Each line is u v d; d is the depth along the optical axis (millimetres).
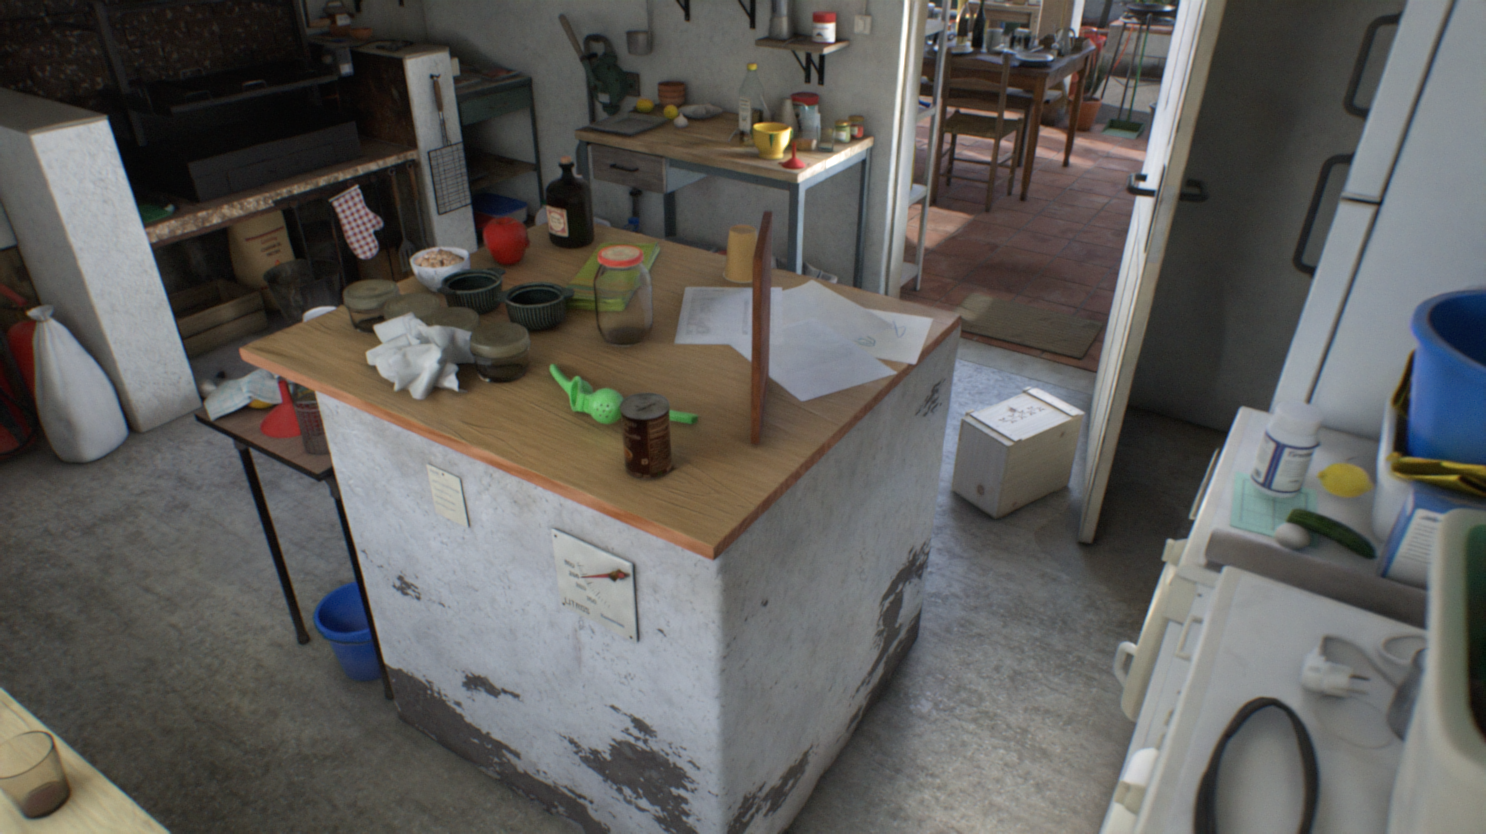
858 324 1976
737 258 2140
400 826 2064
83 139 2980
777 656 1722
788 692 1829
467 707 2084
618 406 1604
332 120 3954
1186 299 3360
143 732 2273
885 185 3795
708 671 1543
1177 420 3550
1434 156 1624
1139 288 2480
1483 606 931
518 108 4513
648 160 3624
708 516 1414
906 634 2453
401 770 2187
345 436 1855
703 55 3991
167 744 2244
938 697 2390
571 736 1886
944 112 5381
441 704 2149
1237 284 3247
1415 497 1404
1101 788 2164
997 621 2625
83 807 1239
